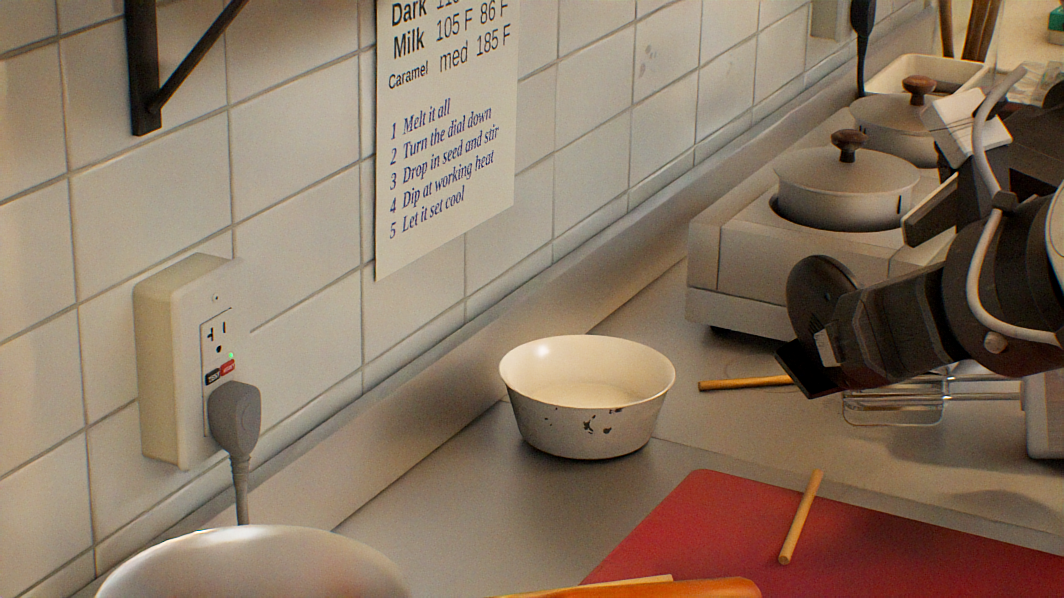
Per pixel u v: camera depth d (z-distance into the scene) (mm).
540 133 1685
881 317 1116
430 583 1374
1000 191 1040
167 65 1211
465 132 1559
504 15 1579
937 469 1547
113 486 1244
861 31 2244
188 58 1160
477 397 1606
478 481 1514
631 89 1836
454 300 1604
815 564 1401
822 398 1663
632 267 1840
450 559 1405
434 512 1468
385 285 1500
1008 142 1083
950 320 1069
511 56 1603
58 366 1173
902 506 1490
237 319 1267
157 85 1192
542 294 1678
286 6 1312
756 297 1735
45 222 1138
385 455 1487
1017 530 1459
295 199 1367
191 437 1247
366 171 1443
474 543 1427
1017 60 2648
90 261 1181
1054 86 1310
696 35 1950
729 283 1743
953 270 1066
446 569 1392
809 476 1532
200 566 992
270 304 1364
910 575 1390
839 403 1654
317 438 1405
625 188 1868
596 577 1379
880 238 1709
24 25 1091
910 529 1451
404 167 1484
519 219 1681
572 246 1787
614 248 1795
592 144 1783
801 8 2211
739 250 1728
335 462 1423
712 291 1756
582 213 1792
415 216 1514
